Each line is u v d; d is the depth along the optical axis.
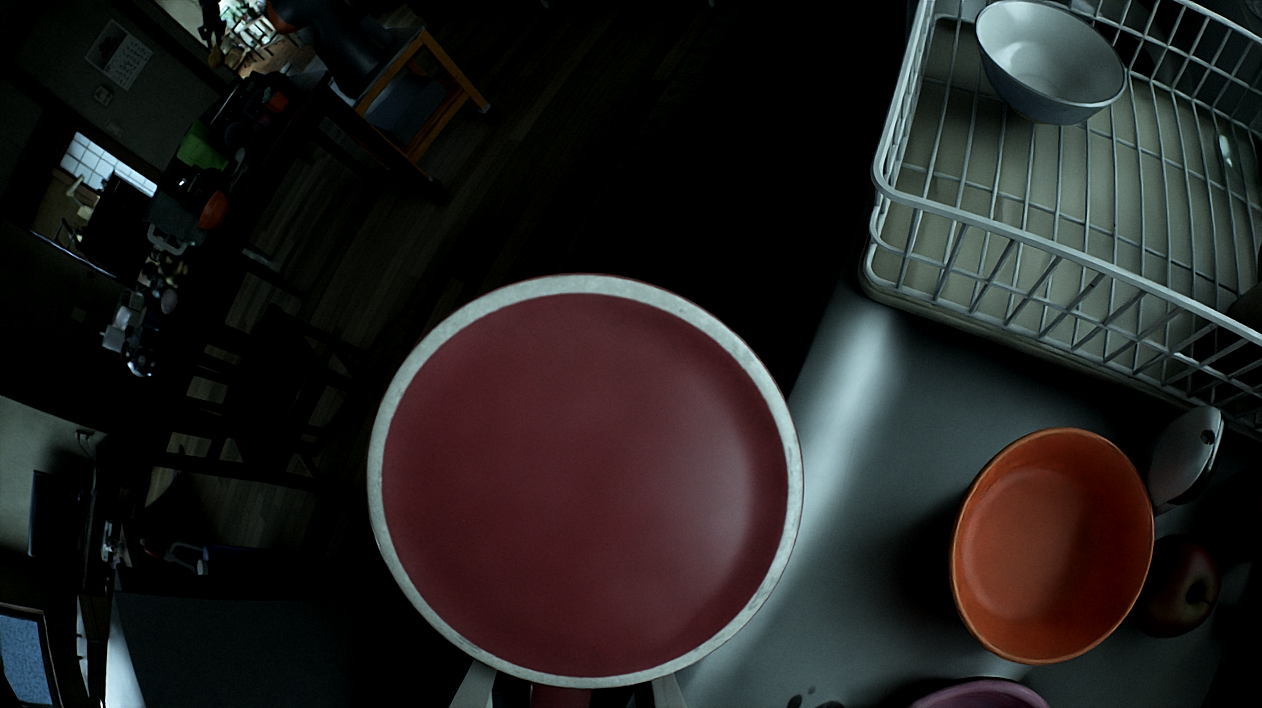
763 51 1.513
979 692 0.193
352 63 1.283
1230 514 0.151
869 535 0.260
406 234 1.730
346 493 1.273
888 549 0.253
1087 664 0.181
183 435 1.974
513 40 2.035
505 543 0.080
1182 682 0.144
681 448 0.085
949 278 0.294
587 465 0.082
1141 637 0.172
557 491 0.081
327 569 1.313
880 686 0.223
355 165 1.864
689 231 1.332
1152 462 0.174
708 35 1.624
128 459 2.007
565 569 0.081
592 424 0.083
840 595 0.252
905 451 0.271
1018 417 0.254
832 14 1.497
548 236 1.481
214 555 1.135
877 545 0.256
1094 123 0.291
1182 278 0.232
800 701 0.233
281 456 1.055
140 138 2.135
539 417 0.081
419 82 1.565
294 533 1.415
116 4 1.478
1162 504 0.162
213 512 1.643
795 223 1.236
